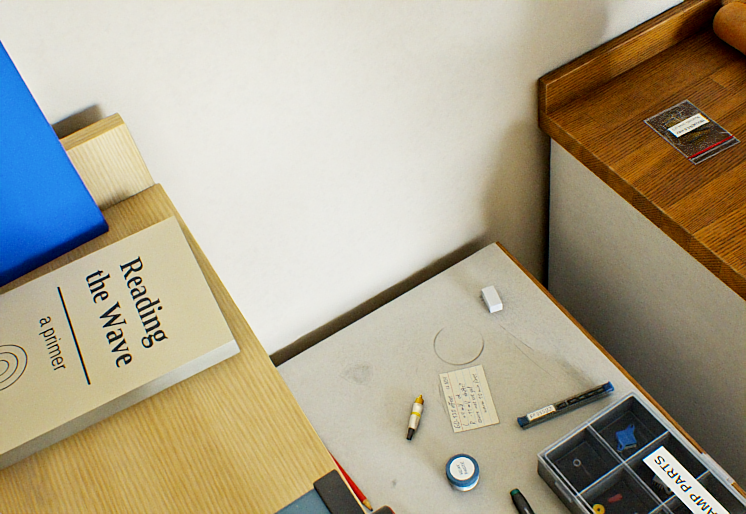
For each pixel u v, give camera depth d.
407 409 0.962
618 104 0.985
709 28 1.042
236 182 0.839
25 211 0.650
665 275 0.942
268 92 0.789
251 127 0.805
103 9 0.658
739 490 0.845
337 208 0.938
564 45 0.957
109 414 0.587
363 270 1.032
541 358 0.975
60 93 0.684
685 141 0.932
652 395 1.117
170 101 0.741
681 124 0.941
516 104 0.980
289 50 0.771
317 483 0.421
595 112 0.983
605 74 1.001
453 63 0.886
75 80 0.684
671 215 0.872
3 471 0.575
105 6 0.657
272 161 0.846
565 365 0.964
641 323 1.046
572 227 1.083
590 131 0.965
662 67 1.012
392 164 0.938
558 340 0.986
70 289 0.648
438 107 0.917
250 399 0.579
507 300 1.033
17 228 0.656
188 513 0.534
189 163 0.795
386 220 0.994
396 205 0.986
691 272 0.893
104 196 0.712
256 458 0.550
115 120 0.681
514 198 1.096
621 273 1.029
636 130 0.954
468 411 0.947
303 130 0.840
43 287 0.654
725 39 0.998
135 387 0.581
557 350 0.978
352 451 0.940
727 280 0.837
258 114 0.799
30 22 0.636
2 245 0.659
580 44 0.969
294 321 1.027
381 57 0.831
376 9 0.791
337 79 0.821
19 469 0.574
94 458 0.570
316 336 1.069
